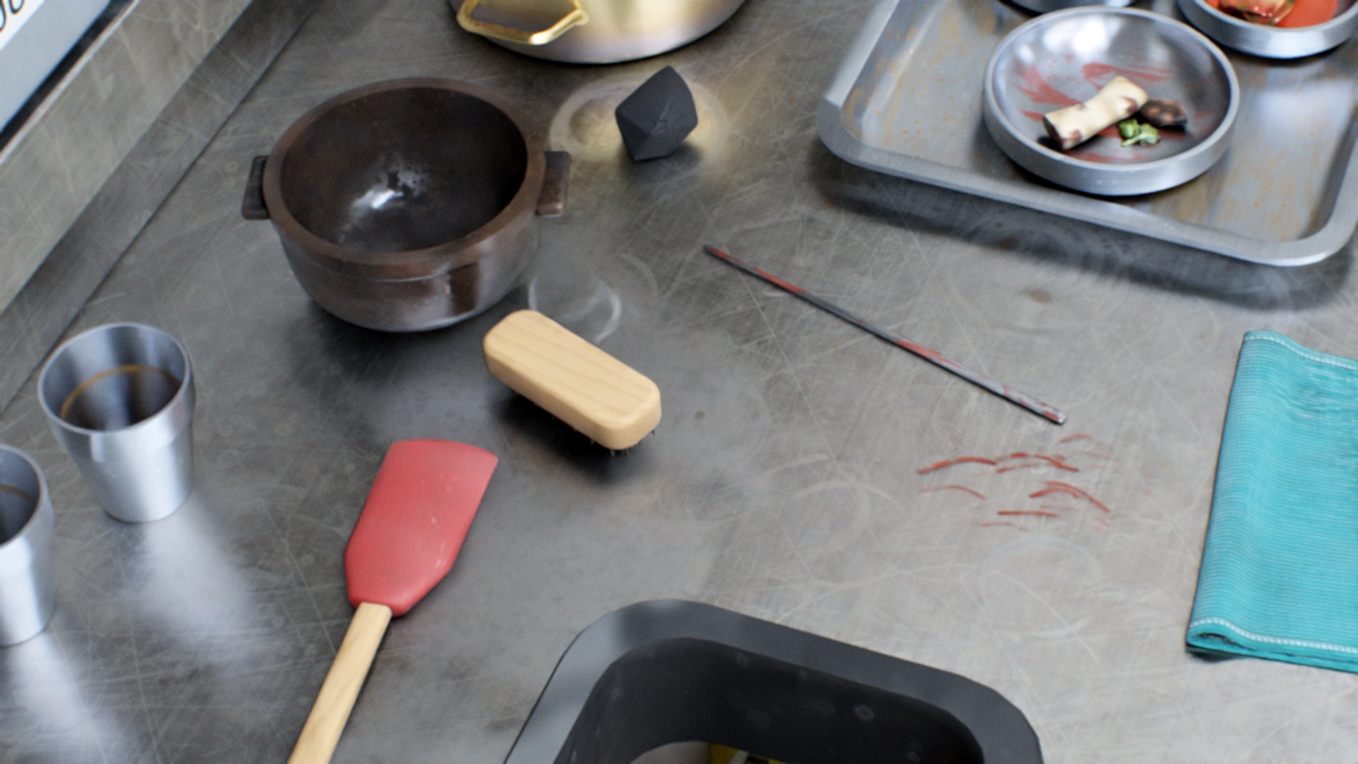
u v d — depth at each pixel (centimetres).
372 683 117.1
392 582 119.4
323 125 133.5
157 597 120.9
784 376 129.2
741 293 133.3
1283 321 130.5
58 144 79.7
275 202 128.7
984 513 122.7
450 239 135.5
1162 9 147.7
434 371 130.3
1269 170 138.1
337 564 122.0
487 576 121.2
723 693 119.6
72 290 132.9
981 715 114.0
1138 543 121.0
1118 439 125.5
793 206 137.6
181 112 139.0
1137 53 143.3
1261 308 131.2
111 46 81.2
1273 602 117.9
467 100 134.1
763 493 124.0
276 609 120.2
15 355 129.1
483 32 139.8
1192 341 129.8
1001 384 127.9
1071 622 118.0
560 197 129.3
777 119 142.4
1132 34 143.5
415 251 125.8
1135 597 118.8
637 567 121.2
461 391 129.3
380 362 130.9
